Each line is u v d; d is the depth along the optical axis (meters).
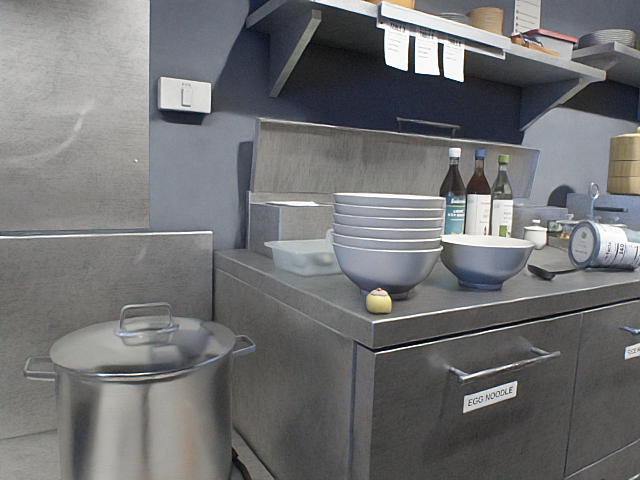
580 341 0.911
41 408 1.051
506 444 0.826
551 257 1.308
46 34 0.994
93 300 1.084
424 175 1.518
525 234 1.481
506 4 1.695
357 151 1.365
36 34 0.985
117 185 1.103
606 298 0.942
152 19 1.101
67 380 0.703
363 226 0.718
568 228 1.809
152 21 1.102
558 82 1.653
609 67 1.746
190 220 1.202
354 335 0.679
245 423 1.066
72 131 1.042
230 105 1.221
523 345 0.817
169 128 1.150
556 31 1.856
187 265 1.188
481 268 0.827
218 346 0.791
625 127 2.192
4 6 0.949
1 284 0.987
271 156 1.237
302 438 0.827
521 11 1.738
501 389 0.799
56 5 0.997
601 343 0.953
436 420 0.726
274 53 1.230
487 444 0.798
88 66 1.043
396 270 0.719
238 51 1.215
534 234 1.457
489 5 1.652
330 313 0.734
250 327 1.021
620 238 1.080
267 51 1.255
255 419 1.013
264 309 0.953
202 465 0.758
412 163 1.479
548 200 1.945
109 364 0.692
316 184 1.328
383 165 1.425
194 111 1.142
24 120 0.993
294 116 1.317
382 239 0.705
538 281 0.955
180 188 1.180
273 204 1.179
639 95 2.220
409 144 1.452
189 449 0.736
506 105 1.751
